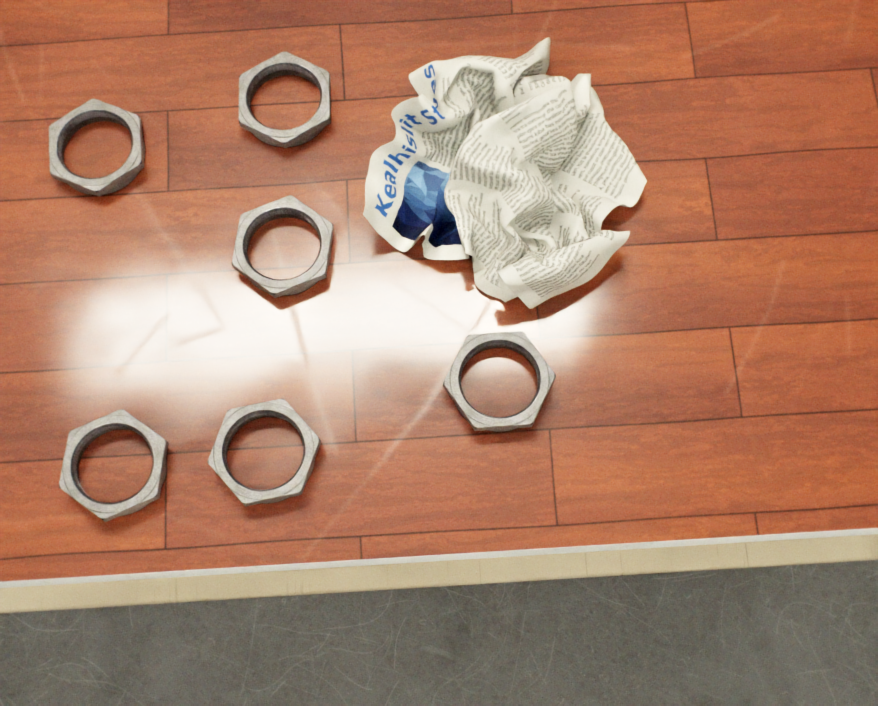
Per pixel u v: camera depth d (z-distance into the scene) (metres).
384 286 0.693
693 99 0.723
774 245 0.695
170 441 0.669
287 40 0.741
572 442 0.664
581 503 0.654
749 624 1.360
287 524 0.654
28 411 0.675
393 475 0.660
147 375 0.680
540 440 0.664
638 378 0.674
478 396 0.672
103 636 1.372
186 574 0.661
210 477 0.662
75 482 0.649
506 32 0.739
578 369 0.676
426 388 0.674
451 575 1.154
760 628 1.359
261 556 0.649
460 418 0.669
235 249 0.686
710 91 0.725
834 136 0.714
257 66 0.720
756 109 0.721
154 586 1.157
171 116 0.727
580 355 0.678
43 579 0.650
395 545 0.649
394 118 0.689
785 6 0.740
